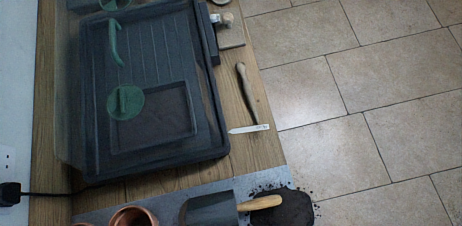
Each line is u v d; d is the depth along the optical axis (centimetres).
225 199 66.5
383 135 157.7
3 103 58.1
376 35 181.0
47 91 70.3
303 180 151.7
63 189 67.6
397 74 170.4
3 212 51.1
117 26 58.1
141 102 52.8
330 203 146.7
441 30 179.3
